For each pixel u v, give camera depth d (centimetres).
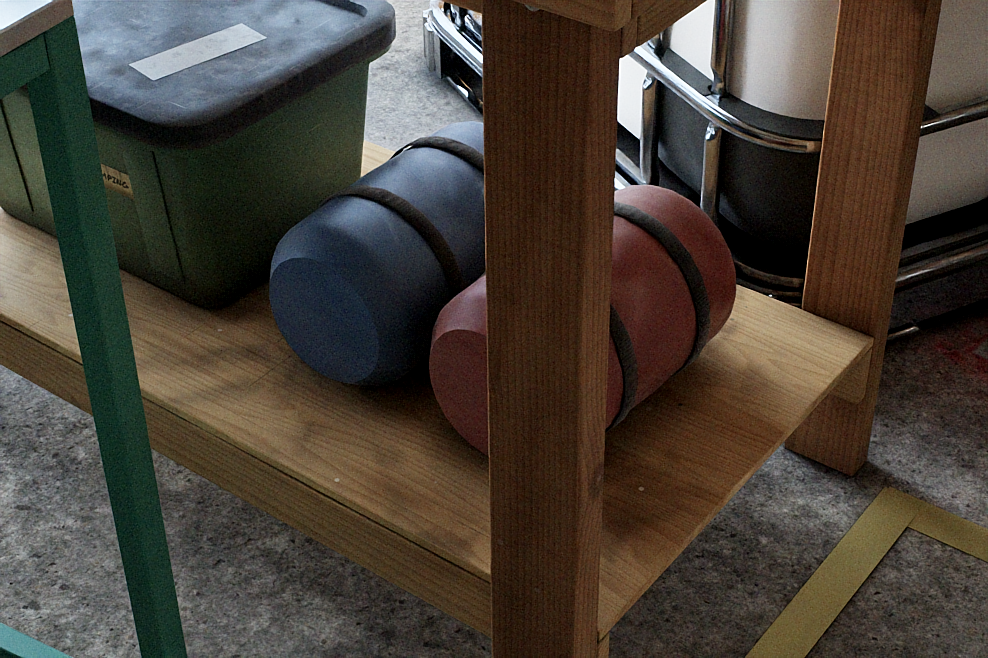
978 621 166.5
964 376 199.1
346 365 160.7
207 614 168.3
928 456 187.2
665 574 172.3
